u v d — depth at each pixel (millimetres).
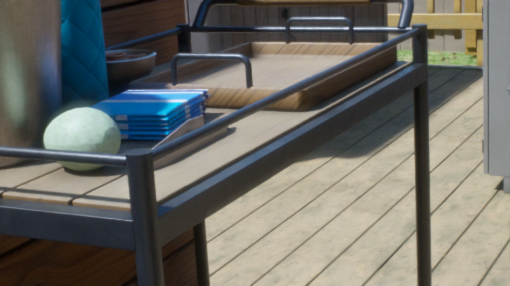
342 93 1184
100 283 1469
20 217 818
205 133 840
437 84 5302
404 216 3186
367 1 1432
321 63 1370
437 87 5226
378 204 3324
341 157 3951
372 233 3046
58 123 881
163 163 903
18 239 1296
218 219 3275
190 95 1071
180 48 1552
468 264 2746
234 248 2991
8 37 895
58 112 977
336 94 1180
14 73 909
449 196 3389
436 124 4404
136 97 1079
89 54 1114
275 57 1444
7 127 919
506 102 3273
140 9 1522
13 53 903
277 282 2704
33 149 804
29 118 932
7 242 1277
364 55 1176
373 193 3450
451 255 2821
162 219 776
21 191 851
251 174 912
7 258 1280
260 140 978
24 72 916
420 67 1359
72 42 1098
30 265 1321
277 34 4081
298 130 1027
